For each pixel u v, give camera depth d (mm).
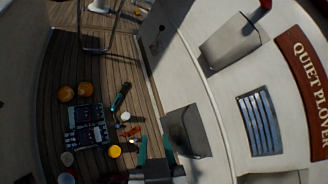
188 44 470
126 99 662
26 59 269
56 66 466
